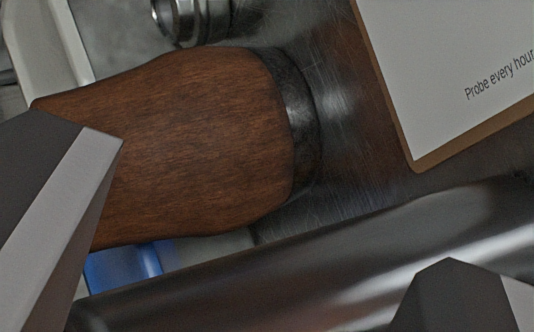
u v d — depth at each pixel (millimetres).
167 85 723
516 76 550
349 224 535
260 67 753
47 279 59
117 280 945
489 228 540
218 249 985
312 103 758
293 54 769
